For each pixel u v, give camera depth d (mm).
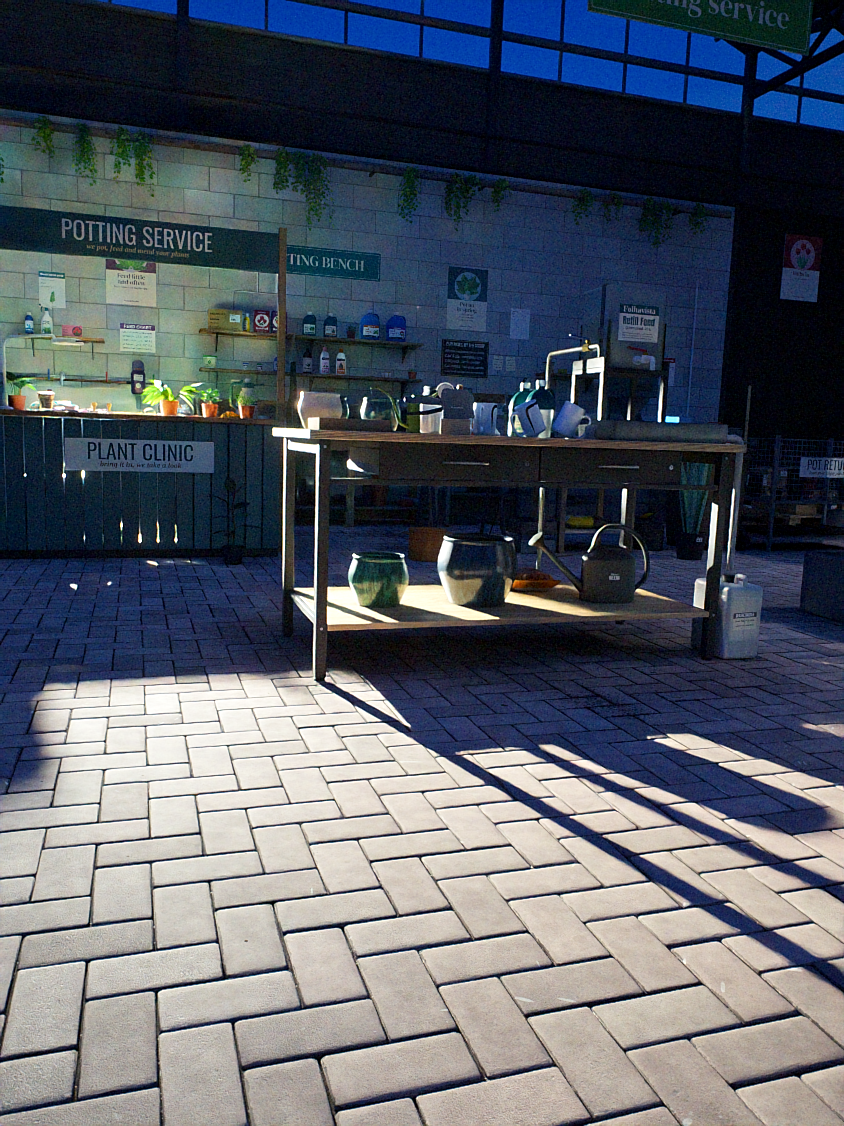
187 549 5823
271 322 8120
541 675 3235
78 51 7519
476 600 3410
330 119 8233
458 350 8822
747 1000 1382
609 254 9188
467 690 3025
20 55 7392
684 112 9325
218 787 2126
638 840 1924
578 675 3258
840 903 1687
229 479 5617
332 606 3349
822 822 2048
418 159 8318
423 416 3273
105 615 3990
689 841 1927
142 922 1539
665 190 9388
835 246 10029
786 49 4600
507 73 8633
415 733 2560
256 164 7996
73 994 1339
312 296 8319
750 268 9730
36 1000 1322
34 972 1389
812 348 10133
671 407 9677
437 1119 1120
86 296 7723
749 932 1579
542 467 3201
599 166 9119
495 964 1453
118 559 5641
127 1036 1251
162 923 1537
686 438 3367
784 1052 1266
